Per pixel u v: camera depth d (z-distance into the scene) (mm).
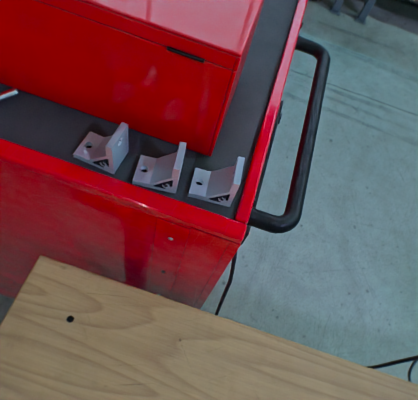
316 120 659
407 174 1918
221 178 443
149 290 683
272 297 1479
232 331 503
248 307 1443
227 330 502
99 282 501
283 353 501
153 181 435
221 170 451
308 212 1699
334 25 2414
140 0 353
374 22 2513
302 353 506
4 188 492
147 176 441
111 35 365
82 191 437
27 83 458
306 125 653
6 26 393
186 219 425
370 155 1934
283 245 1597
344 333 1463
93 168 442
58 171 423
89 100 452
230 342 496
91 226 516
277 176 1763
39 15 369
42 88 458
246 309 1438
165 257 531
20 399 425
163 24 343
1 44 416
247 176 469
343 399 487
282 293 1494
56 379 440
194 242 464
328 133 1954
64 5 352
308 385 488
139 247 530
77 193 445
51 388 435
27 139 445
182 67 373
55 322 469
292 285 1518
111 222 486
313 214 1699
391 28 2515
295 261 1571
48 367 444
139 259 569
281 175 1770
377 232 1716
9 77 458
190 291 623
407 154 1985
